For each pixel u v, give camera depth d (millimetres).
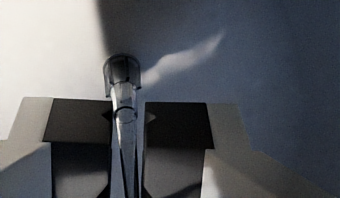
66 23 120
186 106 102
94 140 93
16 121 97
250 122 134
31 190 91
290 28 120
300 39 121
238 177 84
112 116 105
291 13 118
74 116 99
